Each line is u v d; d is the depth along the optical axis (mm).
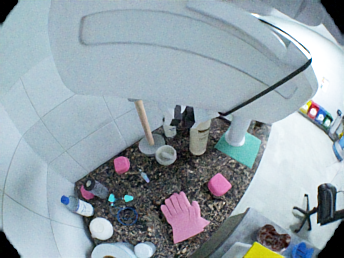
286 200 721
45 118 271
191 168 499
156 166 528
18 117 162
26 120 199
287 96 56
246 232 233
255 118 84
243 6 130
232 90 59
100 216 339
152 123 701
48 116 280
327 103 890
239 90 59
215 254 201
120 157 550
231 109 73
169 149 549
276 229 180
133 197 416
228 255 166
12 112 130
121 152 614
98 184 379
